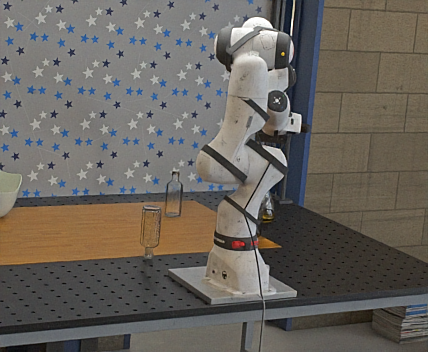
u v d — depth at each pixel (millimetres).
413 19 5256
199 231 3590
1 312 2664
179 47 4027
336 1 5023
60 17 3785
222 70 4134
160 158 4089
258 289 2915
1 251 3176
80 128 3910
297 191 5172
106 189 4011
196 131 4137
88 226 3537
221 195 4170
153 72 3999
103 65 3900
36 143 3843
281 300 2941
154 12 3949
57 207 3755
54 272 3020
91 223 3578
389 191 5414
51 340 2652
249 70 2865
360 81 5185
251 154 2922
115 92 3945
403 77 5302
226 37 2940
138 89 3985
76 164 3933
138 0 3910
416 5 5246
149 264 3172
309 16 5048
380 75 5234
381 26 5174
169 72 4030
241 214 2935
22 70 3762
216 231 2990
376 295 3098
